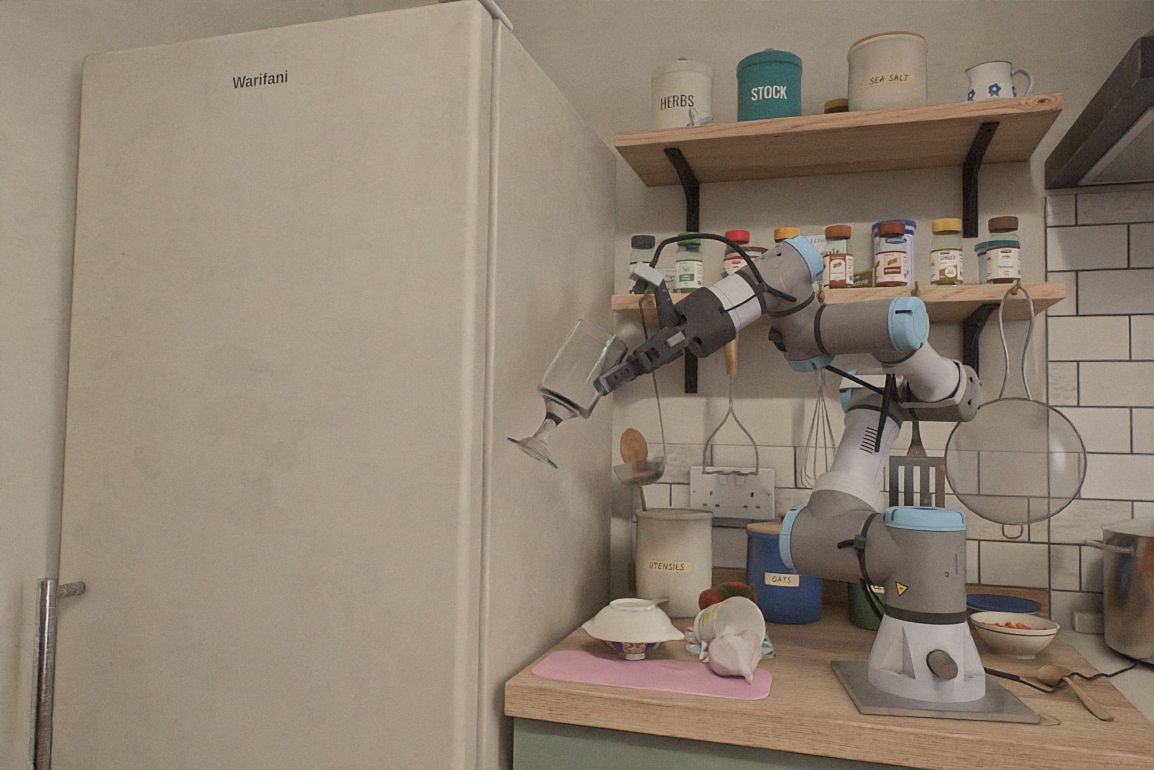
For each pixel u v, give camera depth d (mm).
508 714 1008
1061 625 1379
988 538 1417
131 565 1089
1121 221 1383
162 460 1083
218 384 1064
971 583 1422
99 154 1140
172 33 1367
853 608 1328
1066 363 1396
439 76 994
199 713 1047
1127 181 1351
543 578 1199
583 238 1381
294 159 1047
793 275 1006
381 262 1004
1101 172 1305
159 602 1073
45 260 1150
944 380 1073
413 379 983
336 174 1028
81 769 1096
